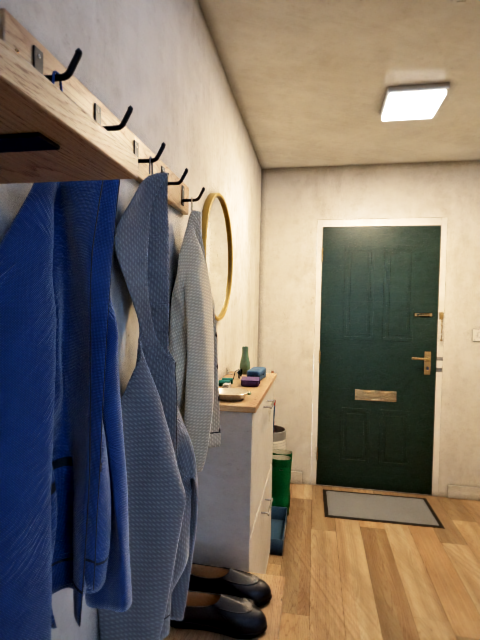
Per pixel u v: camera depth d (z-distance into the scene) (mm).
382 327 3225
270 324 3381
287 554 2390
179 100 1365
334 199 3265
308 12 1589
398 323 3203
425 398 3186
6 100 306
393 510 2937
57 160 430
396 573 2235
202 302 1289
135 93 1041
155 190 982
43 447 546
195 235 1329
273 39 1751
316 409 3334
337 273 3276
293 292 3341
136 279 947
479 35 1701
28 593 531
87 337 603
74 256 620
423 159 3083
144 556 932
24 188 657
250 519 1501
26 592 529
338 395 3301
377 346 3238
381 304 3224
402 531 2666
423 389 3186
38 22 679
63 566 662
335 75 2009
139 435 938
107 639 915
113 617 919
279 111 2384
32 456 535
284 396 3377
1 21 579
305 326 3332
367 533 2633
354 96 2201
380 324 3229
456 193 3107
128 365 1041
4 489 511
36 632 547
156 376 988
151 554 929
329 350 3304
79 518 600
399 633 1817
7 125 348
